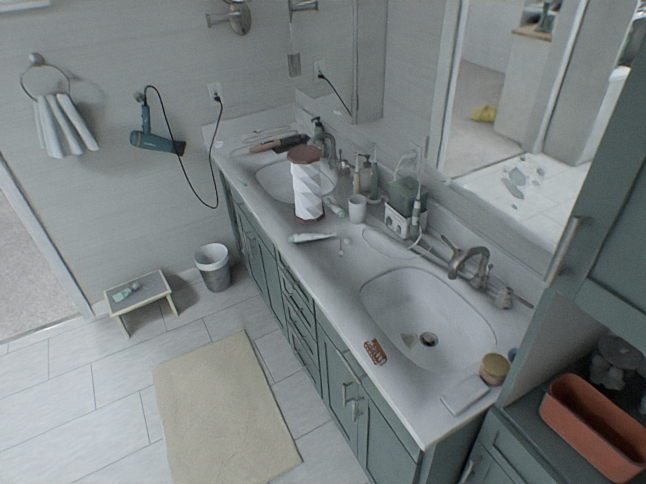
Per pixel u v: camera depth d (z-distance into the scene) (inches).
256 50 80.78
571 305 30.53
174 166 85.67
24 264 111.87
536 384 38.22
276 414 74.89
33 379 83.47
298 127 89.85
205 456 69.84
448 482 48.47
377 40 55.52
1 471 69.67
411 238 58.45
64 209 79.79
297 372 81.94
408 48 52.93
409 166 59.34
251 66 82.01
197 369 83.27
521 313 47.06
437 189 57.40
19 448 72.59
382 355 42.36
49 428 75.22
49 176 75.33
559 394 36.89
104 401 78.93
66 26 64.75
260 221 63.45
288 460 68.55
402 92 57.02
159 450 71.21
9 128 68.45
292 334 76.03
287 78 87.01
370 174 65.96
